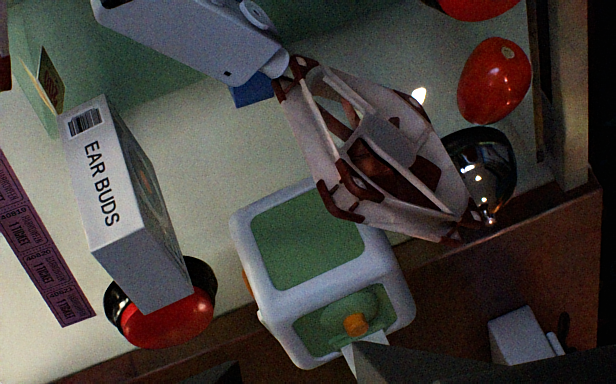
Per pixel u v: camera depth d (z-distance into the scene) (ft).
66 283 2.695
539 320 3.650
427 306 3.335
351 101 2.387
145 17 2.046
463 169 2.690
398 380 0.419
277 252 2.571
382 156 2.303
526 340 3.453
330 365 3.412
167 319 2.743
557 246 3.327
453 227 2.415
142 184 2.229
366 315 2.565
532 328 3.472
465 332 3.538
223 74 2.225
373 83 2.509
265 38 2.186
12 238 2.510
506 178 2.727
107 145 2.188
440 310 3.379
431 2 2.283
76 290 2.729
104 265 2.099
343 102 2.467
